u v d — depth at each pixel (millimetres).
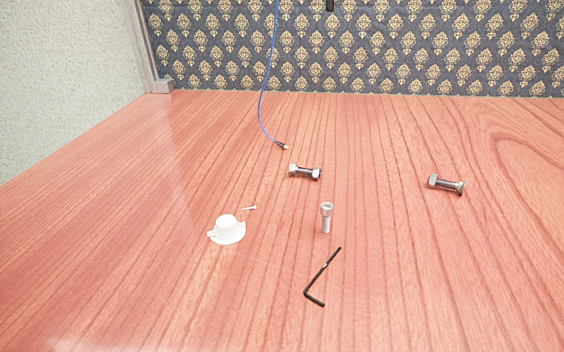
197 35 919
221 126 776
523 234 453
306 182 570
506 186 552
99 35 1009
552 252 424
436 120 793
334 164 621
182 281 392
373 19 848
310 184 564
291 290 379
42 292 381
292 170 571
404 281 387
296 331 336
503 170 595
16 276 402
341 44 891
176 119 816
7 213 506
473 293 372
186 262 417
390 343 324
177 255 427
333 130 750
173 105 900
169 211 506
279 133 739
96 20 985
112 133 750
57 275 402
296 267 408
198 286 385
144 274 401
